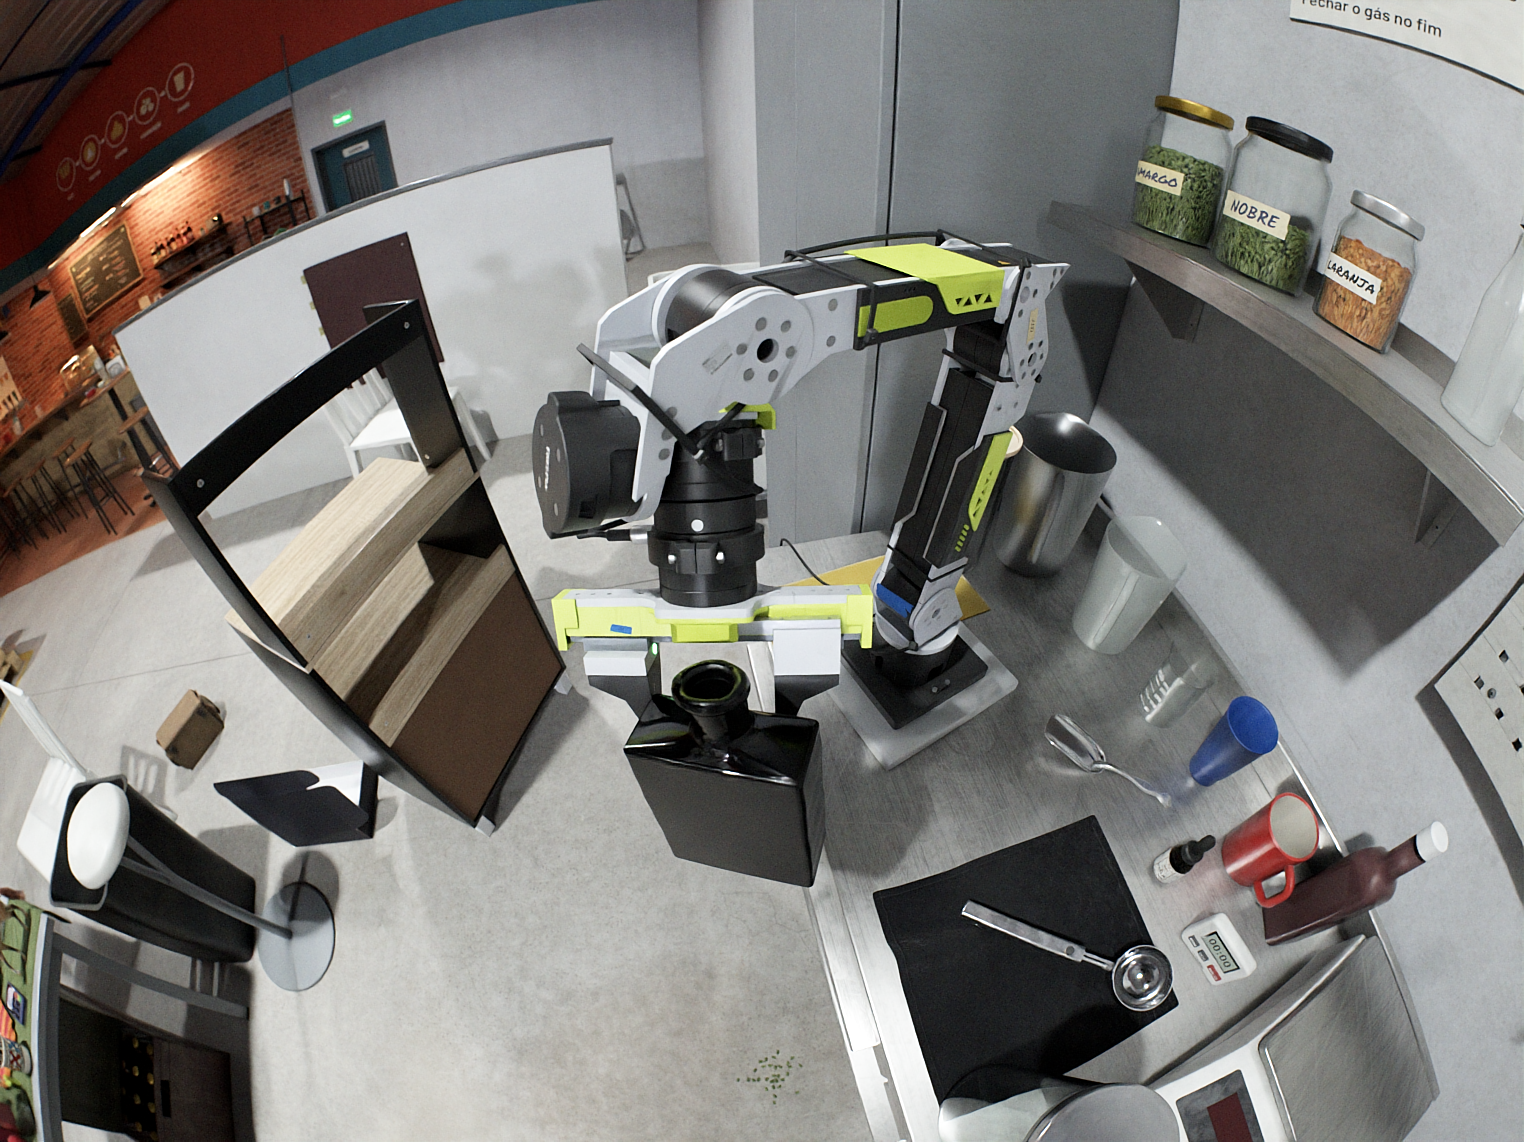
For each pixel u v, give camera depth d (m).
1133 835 0.516
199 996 0.674
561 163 1.895
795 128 0.741
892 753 0.587
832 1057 0.979
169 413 1.889
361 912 1.127
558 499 0.245
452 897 1.203
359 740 1.004
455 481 1.053
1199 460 0.633
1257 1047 0.268
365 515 1.023
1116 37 0.405
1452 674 0.279
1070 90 0.461
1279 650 0.537
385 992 0.985
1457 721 0.283
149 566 2.135
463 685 1.189
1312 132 0.302
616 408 0.258
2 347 1.839
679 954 1.154
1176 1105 0.275
